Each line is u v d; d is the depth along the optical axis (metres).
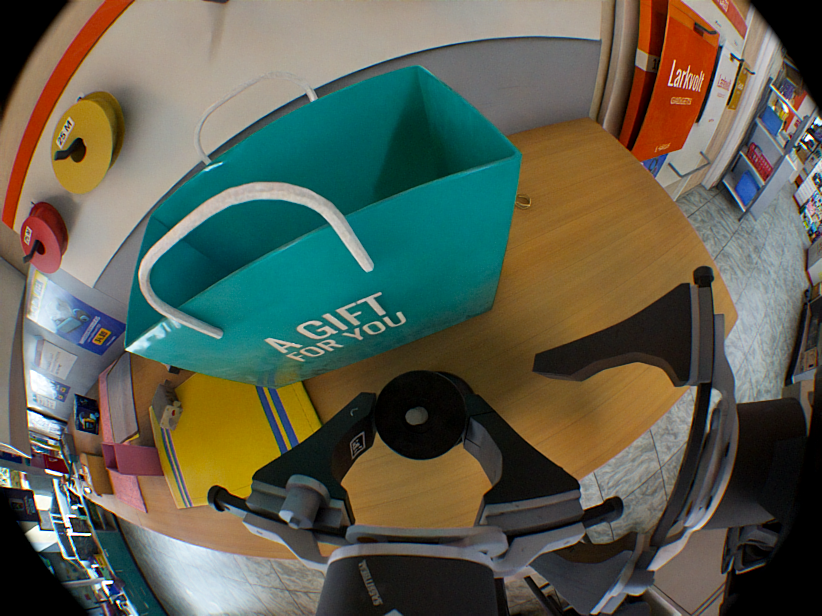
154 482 0.245
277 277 0.110
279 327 0.149
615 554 0.051
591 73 0.251
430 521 0.194
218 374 0.181
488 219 0.124
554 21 0.167
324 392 0.259
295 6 0.115
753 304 0.727
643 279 0.230
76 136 0.055
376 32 0.165
